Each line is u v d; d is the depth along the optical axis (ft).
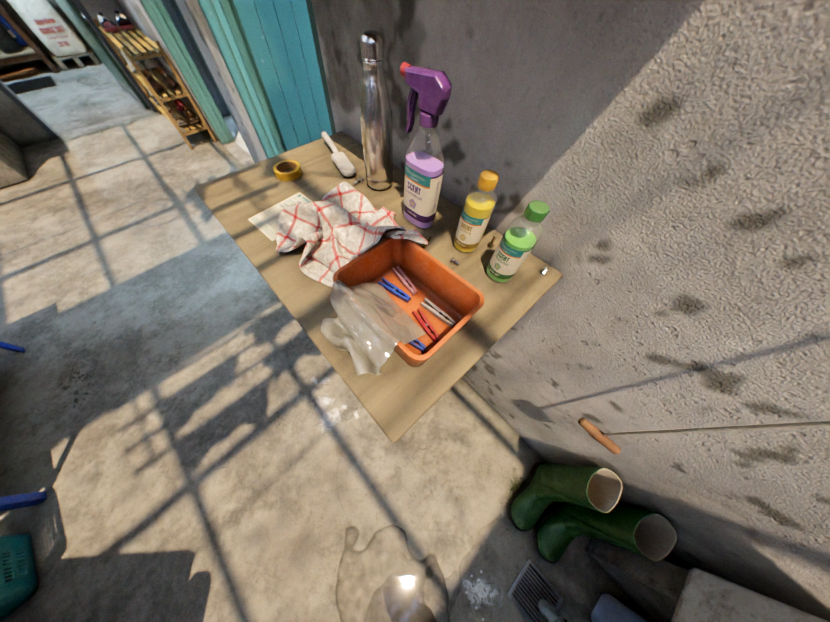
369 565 2.893
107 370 4.016
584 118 1.074
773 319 1.002
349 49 1.811
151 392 3.851
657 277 1.214
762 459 1.341
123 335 4.333
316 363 4.122
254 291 4.845
